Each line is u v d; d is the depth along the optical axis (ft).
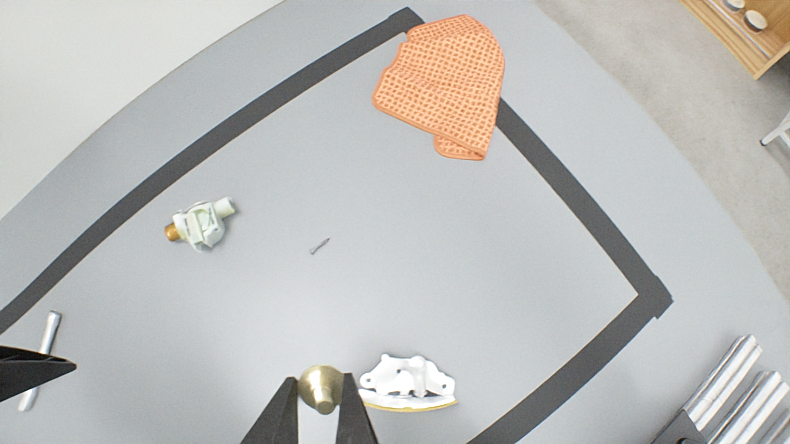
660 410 1.381
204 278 1.581
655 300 1.514
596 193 1.653
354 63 1.857
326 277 1.576
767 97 4.917
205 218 1.557
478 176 1.683
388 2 1.967
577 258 1.576
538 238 1.603
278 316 1.535
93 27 1.379
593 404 1.408
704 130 4.733
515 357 1.474
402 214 1.643
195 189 1.694
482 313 1.525
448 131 1.712
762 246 4.243
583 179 1.672
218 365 1.481
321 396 0.837
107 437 1.375
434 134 1.723
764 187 4.481
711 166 4.578
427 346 1.495
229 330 1.520
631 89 4.907
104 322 1.526
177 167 1.726
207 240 1.522
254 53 1.895
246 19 1.944
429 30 1.895
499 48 1.811
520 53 1.862
